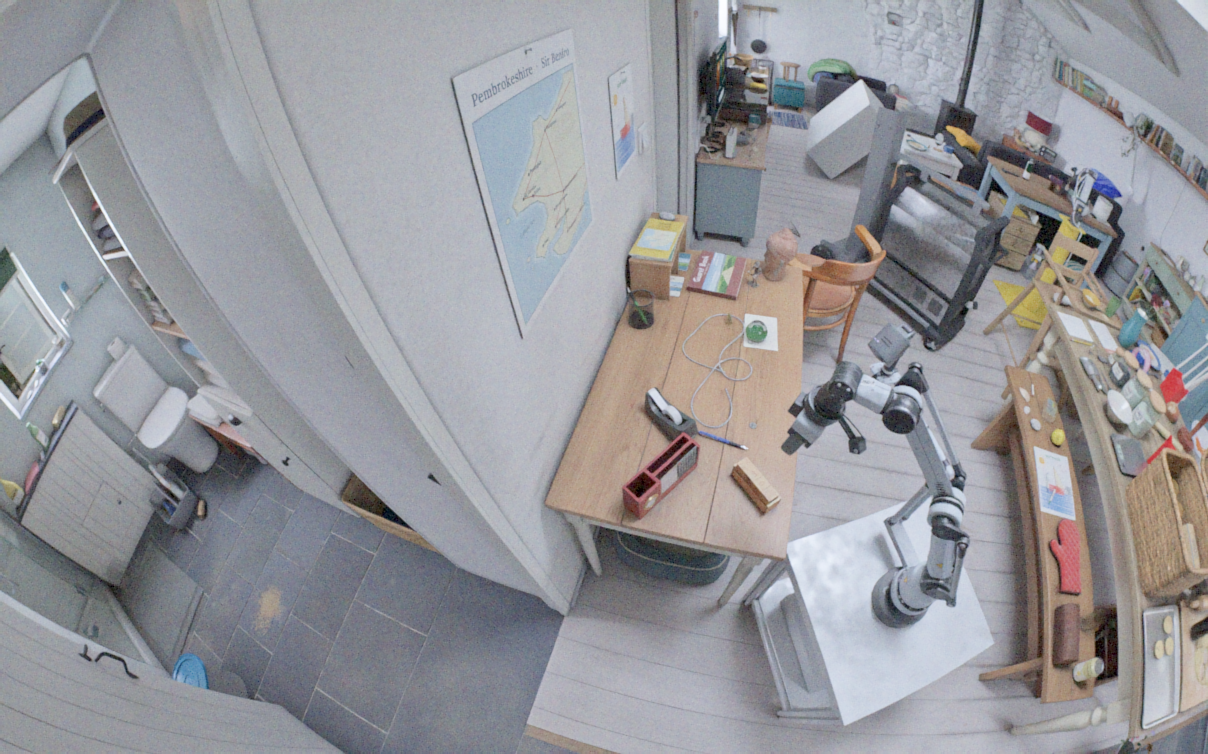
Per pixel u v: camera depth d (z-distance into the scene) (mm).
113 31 169
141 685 623
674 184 2532
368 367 490
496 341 749
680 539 1003
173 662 1325
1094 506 1475
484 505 809
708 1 2130
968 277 1801
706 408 1210
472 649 1504
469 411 706
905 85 4213
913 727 1134
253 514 1892
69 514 1236
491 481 823
